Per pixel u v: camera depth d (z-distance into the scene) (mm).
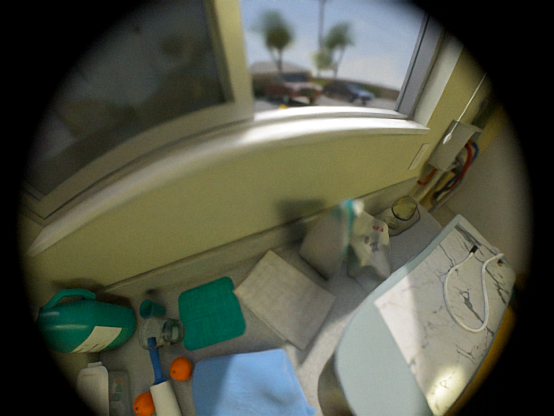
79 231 150
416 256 278
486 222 360
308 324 305
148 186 155
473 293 187
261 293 357
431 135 305
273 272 391
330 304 328
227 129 204
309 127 197
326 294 344
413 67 198
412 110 270
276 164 235
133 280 298
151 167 170
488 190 327
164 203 204
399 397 124
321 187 326
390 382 143
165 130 166
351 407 133
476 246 242
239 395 187
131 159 169
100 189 167
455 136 285
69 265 178
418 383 128
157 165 170
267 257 417
